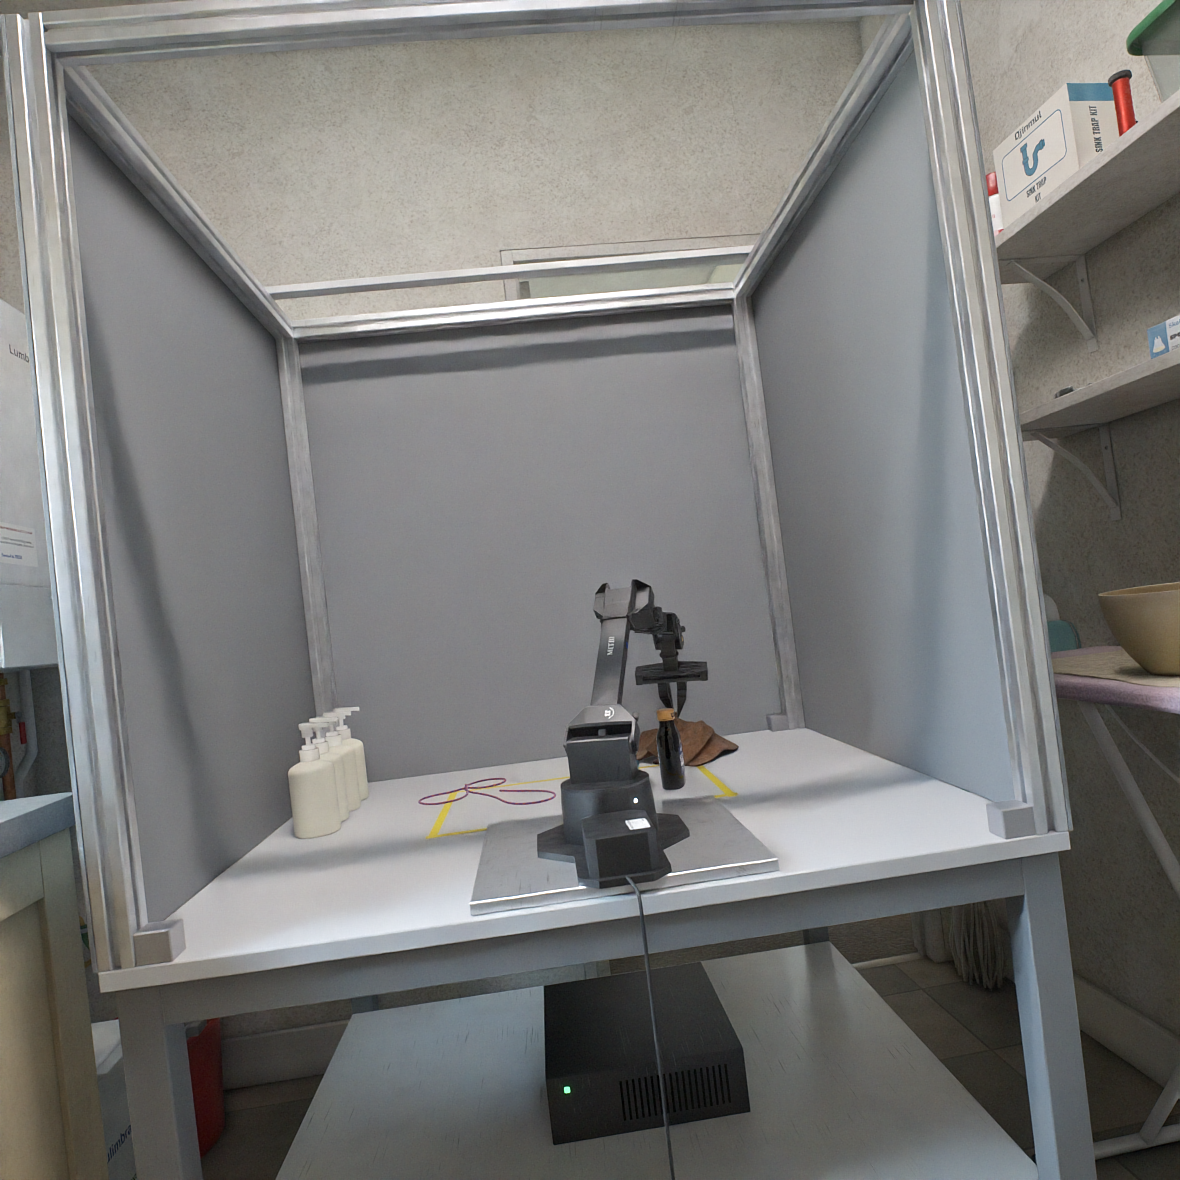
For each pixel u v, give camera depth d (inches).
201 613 49.72
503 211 84.40
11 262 78.84
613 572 75.98
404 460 74.87
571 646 75.45
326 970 35.41
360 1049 64.19
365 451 74.62
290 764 63.31
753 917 36.92
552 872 39.06
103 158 43.40
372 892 41.20
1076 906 70.45
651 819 42.55
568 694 75.28
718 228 86.90
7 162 79.14
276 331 71.30
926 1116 48.05
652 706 75.83
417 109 83.82
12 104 35.29
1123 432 59.18
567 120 85.53
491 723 74.65
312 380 74.47
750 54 88.07
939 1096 49.77
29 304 35.05
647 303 75.50
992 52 68.27
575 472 76.03
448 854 46.66
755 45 88.17
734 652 76.60
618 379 76.65
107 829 34.54
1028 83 64.47
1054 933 37.98
